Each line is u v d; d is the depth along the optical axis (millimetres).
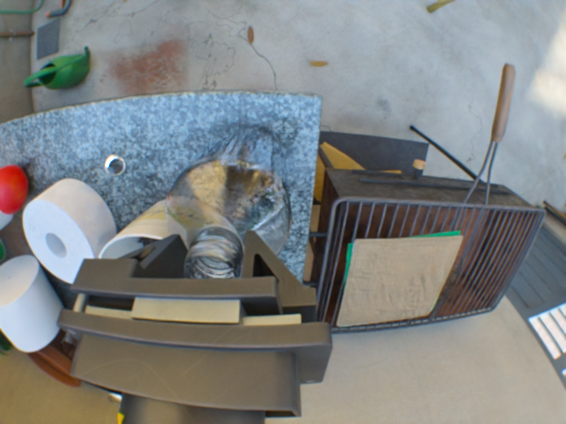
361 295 471
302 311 109
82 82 906
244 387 64
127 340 73
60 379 320
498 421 323
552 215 1239
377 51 928
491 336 543
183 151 247
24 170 239
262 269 136
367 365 513
